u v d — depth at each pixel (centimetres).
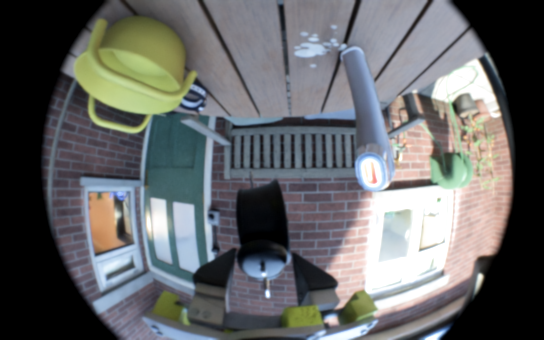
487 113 63.4
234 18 11.3
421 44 10.4
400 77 18.1
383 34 11.3
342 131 103.1
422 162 100.2
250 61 19.0
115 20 6.2
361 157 13.3
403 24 8.9
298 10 10.6
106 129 81.2
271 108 35.1
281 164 113.5
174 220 118.9
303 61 19.0
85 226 54.8
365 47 14.3
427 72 14.6
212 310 6.0
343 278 96.2
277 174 106.8
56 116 33.6
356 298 7.7
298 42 15.3
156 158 128.7
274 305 98.2
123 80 6.6
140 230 116.2
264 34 14.1
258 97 29.9
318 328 5.1
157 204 123.1
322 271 10.8
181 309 5.9
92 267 49.7
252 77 23.0
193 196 117.9
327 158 104.2
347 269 97.1
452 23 5.6
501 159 67.8
